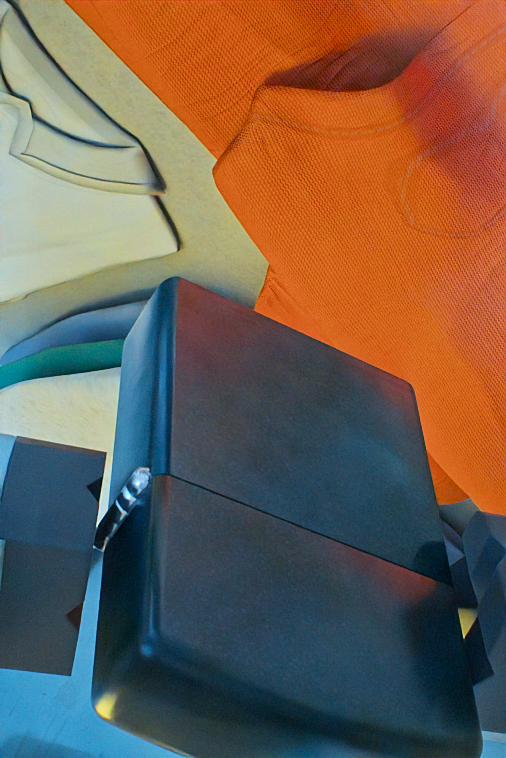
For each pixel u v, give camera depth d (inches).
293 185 17.08
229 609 4.20
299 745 4.15
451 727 4.37
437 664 4.58
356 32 16.12
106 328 26.64
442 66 16.16
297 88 16.28
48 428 27.40
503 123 16.52
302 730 4.10
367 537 4.92
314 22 15.55
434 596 4.88
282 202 17.25
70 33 19.76
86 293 27.08
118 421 5.27
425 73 16.11
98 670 4.20
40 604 4.47
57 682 43.92
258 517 4.64
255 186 17.19
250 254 22.90
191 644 3.99
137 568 4.24
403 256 17.45
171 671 3.95
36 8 19.60
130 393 5.26
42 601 4.46
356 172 16.82
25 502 4.44
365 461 5.31
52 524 4.38
